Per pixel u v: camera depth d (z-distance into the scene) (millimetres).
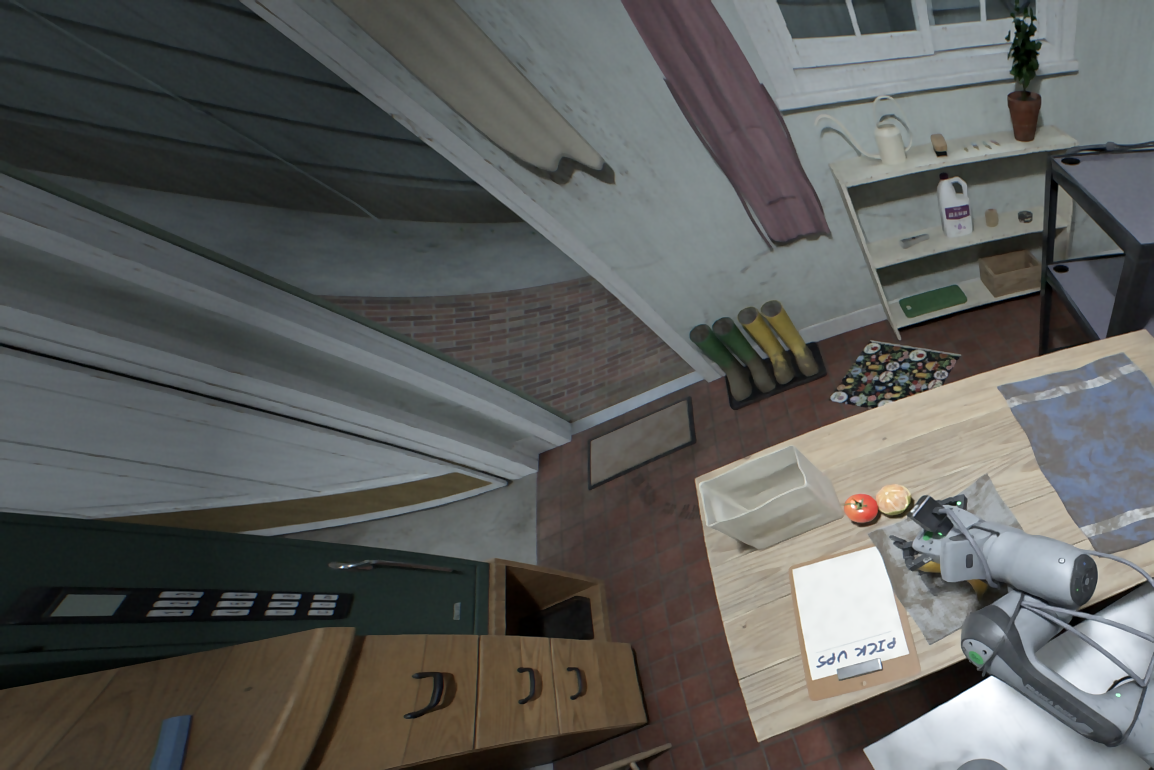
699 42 948
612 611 1501
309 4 891
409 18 879
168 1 1956
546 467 1740
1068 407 856
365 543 1565
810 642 671
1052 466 802
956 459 807
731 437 1814
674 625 1495
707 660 1455
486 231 2392
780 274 1610
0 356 1110
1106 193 883
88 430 1233
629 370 1975
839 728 1397
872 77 1127
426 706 786
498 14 910
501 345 2033
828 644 671
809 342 2007
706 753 1335
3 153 2181
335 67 926
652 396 1900
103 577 766
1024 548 444
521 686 956
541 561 1563
